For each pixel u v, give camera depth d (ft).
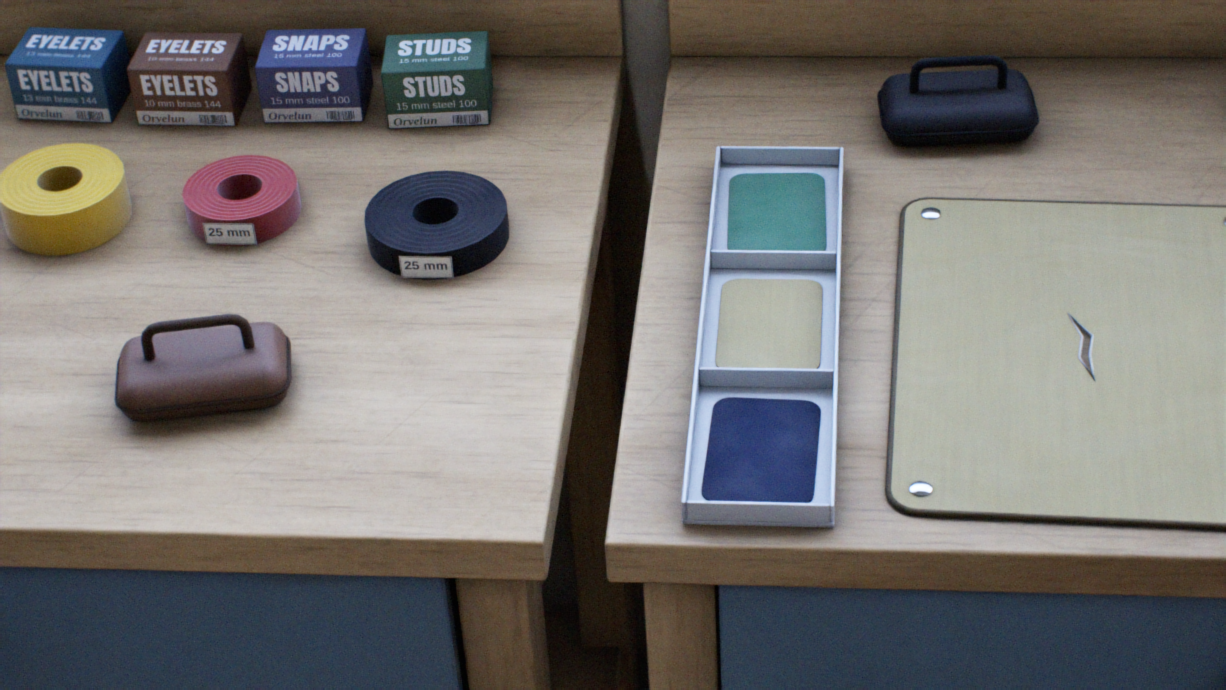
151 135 6.505
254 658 5.518
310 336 5.764
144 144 6.472
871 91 6.483
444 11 6.649
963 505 5.150
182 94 6.468
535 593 5.528
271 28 6.736
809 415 5.404
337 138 6.443
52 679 5.627
